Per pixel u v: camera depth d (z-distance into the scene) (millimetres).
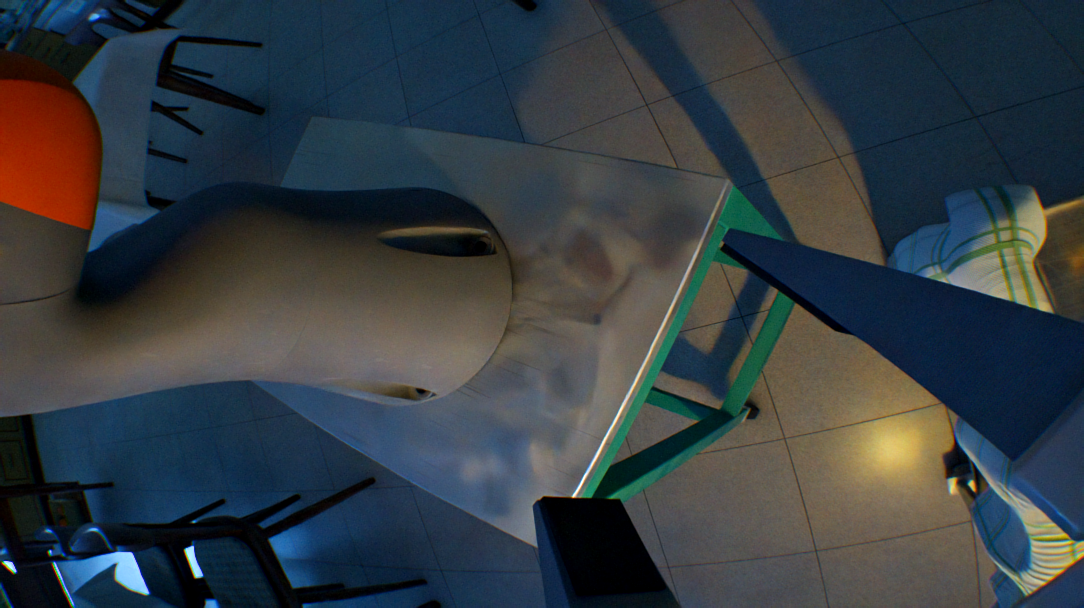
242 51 2330
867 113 1092
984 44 962
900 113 1057
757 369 953
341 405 528
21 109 170
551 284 439
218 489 1984
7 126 163
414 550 1492
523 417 435
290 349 336
